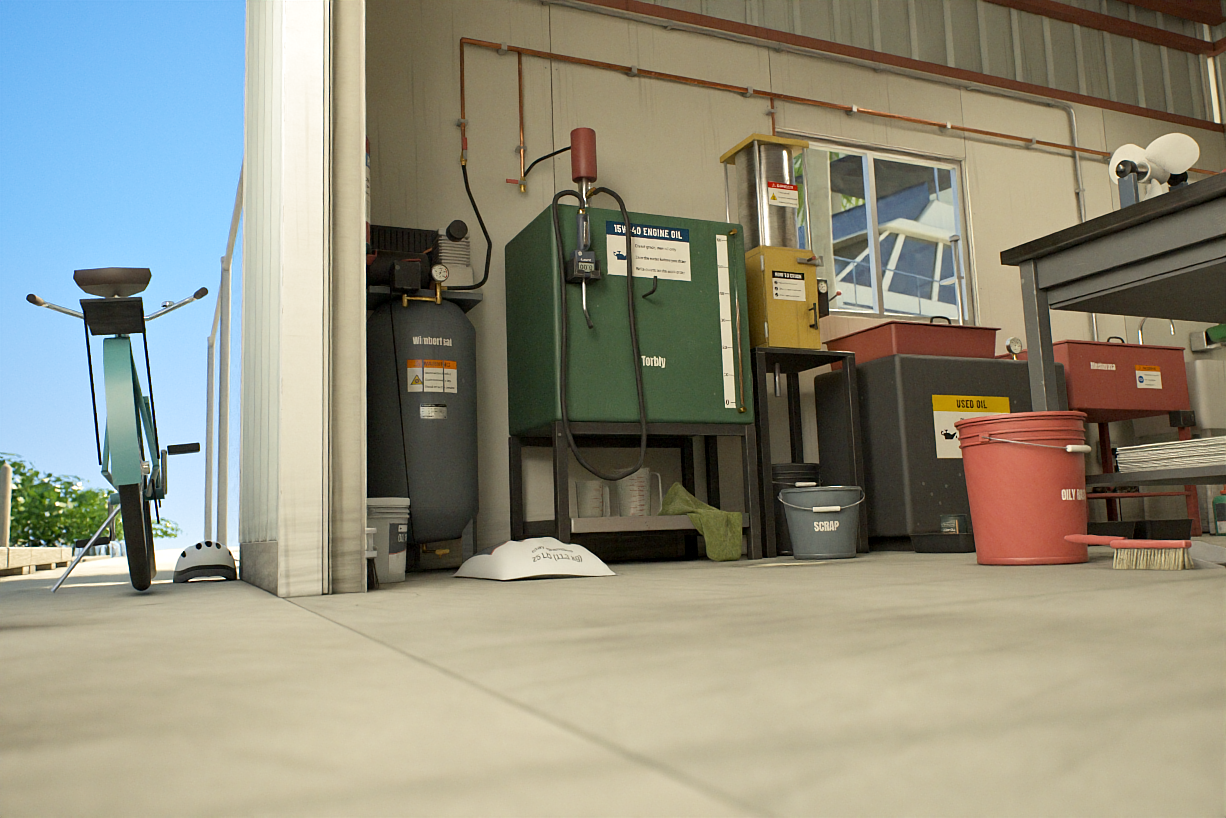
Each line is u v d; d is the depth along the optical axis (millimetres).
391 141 3831
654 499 4087
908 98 4980
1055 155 5368
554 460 3319
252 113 3365
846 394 3982
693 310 3584
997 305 5038
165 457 2923
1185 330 5614
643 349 3478
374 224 3759
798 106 4683
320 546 2172
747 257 4082
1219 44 6059
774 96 4577
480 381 3847
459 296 3404
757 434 3784
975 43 5333
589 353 3389
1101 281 2644
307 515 2170
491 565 2650
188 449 2907
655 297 3527
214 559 3231
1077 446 2386
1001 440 2405
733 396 3604
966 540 3474
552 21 4197
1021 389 4173
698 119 4436
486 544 3768
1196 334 5581
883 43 5058
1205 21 6012
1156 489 5336
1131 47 5912
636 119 4302
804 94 4708
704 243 3643
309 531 2167
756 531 3578
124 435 2266
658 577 2444
